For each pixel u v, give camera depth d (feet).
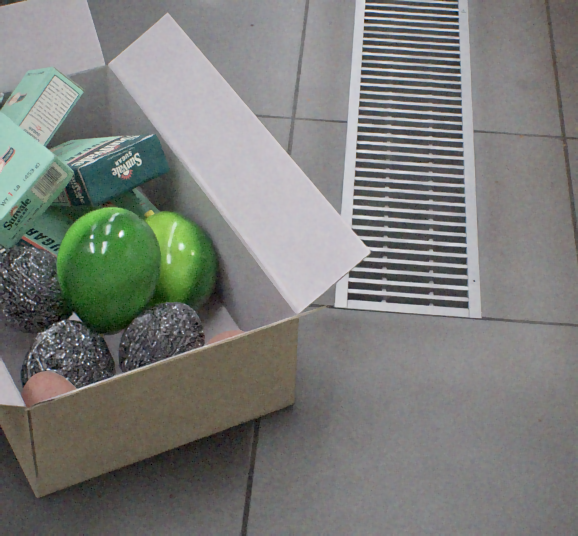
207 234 4.354
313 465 3.939
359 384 4.178
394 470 3.936
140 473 3.897
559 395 4.172
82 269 3.885
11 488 3.843
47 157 4.070
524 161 5.023
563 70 5.463
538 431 4.063
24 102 4.384
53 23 4.698
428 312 4.418
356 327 4.359
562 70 5.462
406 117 5.235
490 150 5.065
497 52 5.547
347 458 3.963
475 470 3.946
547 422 4.090
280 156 4.195
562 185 4.926
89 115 4.857
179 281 4.148
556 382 4.211
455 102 5.301
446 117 5.222
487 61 5.497
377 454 3.977
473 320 4.400
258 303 4.126
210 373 3.843
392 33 5.624
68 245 3.921
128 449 3.871
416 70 5.470
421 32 5.662
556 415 4.112
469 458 3.978
